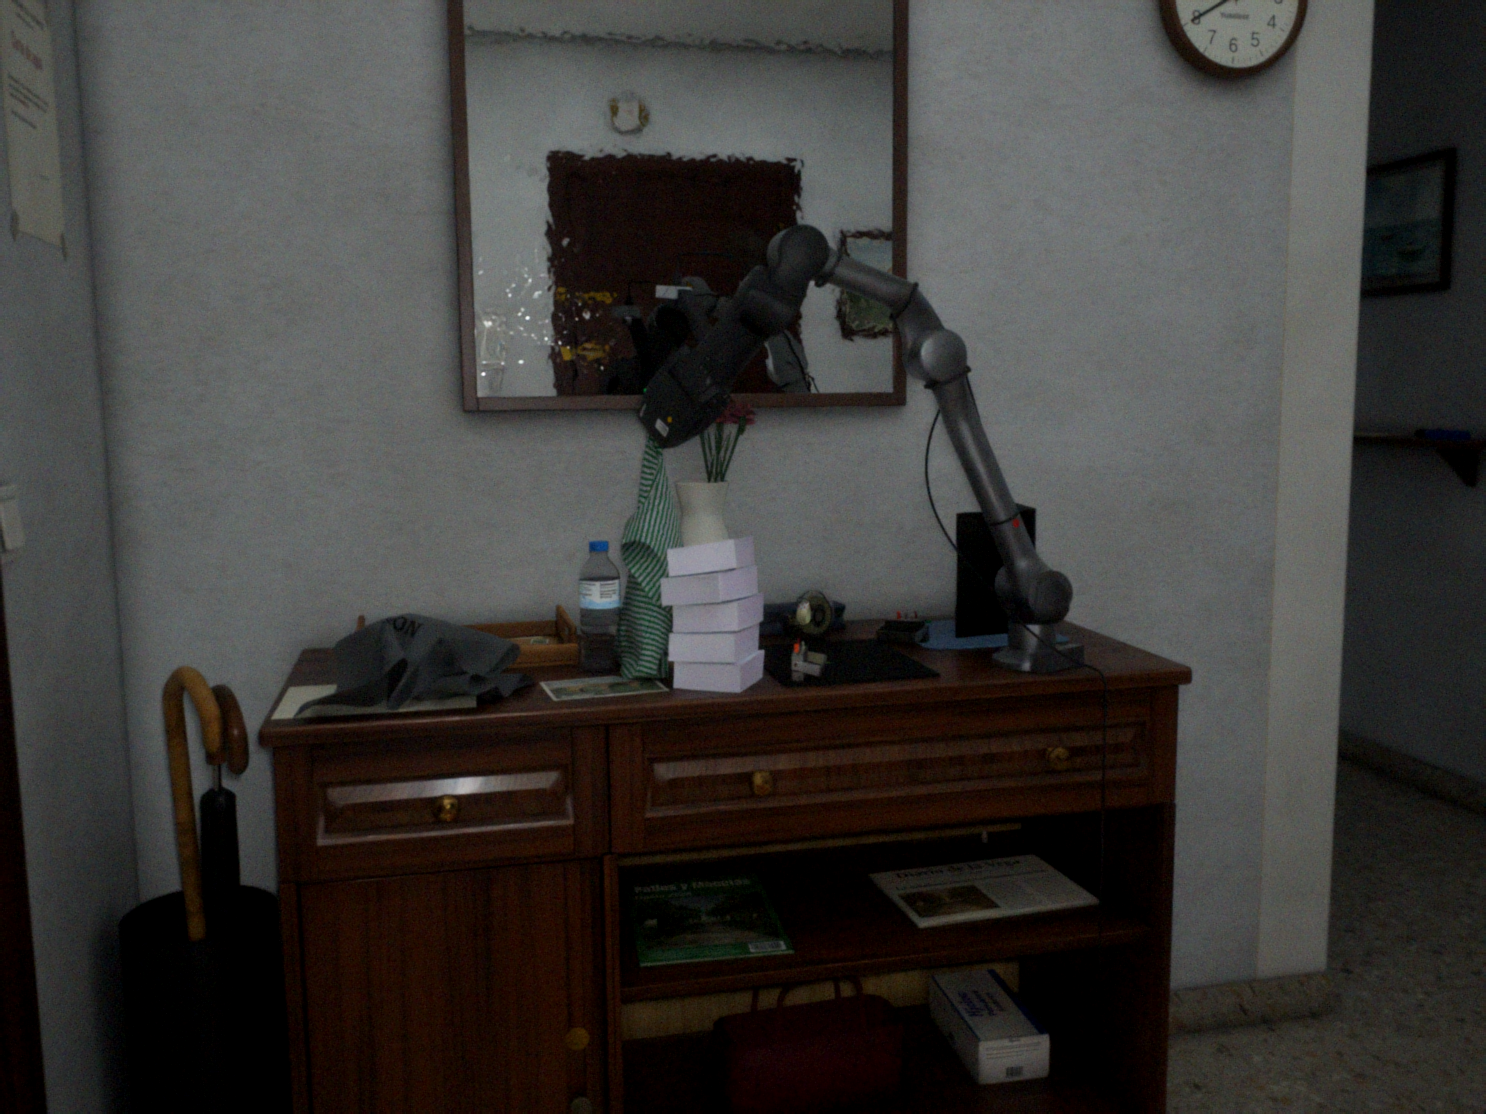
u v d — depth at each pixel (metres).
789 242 1.586
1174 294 2.184
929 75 2.043
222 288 1.851
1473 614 3.528
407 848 1.547
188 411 1.861
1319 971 2.419
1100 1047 1.981
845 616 2.123
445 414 1.941
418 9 1.864
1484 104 3.424
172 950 1.657
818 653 1.731
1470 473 3.491
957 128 2.064
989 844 2.155
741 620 1.627
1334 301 2.254
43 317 1.573
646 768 1.603
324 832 1.530
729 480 2.051
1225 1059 2.263
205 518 1.884
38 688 1.499
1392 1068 2.227
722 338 1.633
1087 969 2.013
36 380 1.537
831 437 2.080
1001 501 1.711
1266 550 2.284
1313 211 2.223
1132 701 1.742
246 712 1.930
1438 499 3.637
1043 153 2.102
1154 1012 1.821
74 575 1.659
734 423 1.966
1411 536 3.745
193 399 1.860
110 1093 1.730
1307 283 2.238
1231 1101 2.131
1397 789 3.739
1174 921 2.335
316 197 1.864
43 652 1.523
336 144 1.861
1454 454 3.473
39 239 1.570
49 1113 1.479
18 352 1.476
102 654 1.776
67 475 1.646
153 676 1.894
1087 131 2.114
